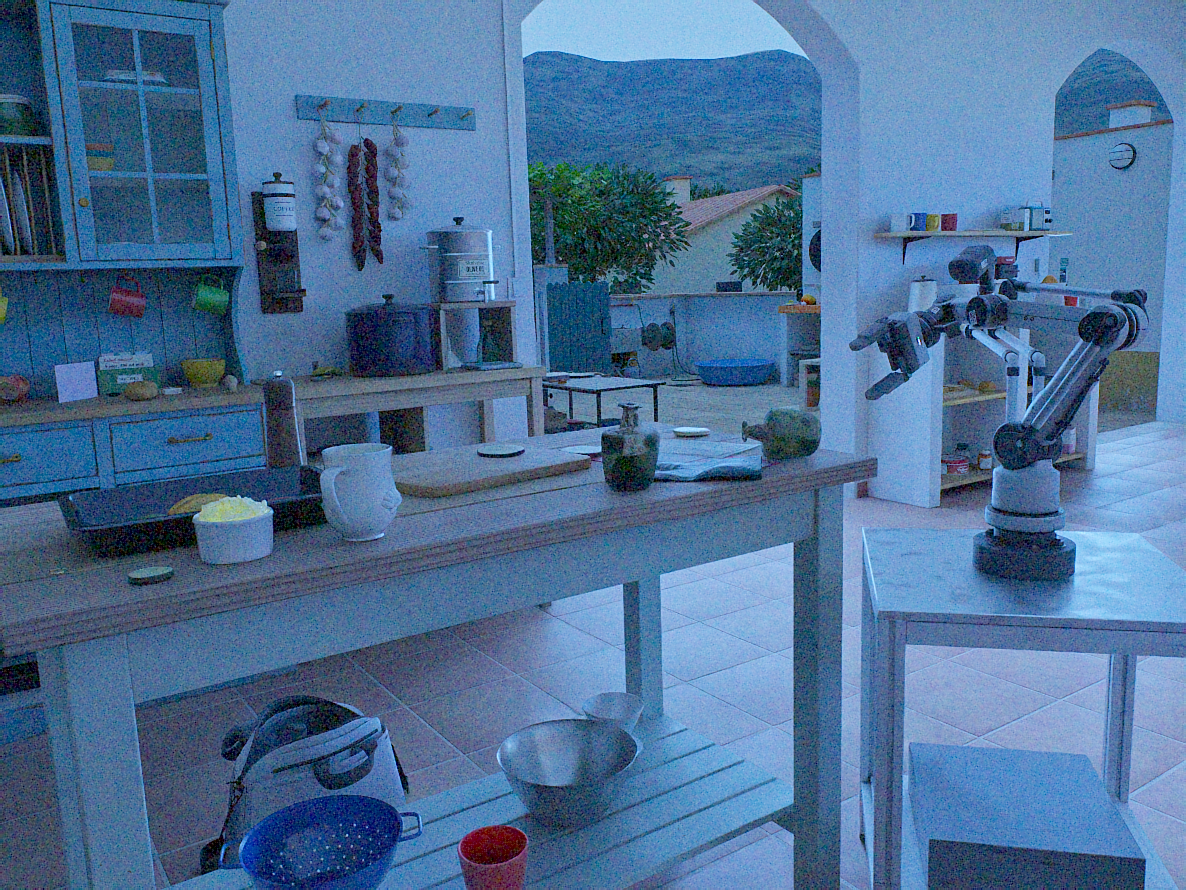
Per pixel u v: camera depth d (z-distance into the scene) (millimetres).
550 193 10966
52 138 2622
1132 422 7179
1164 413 7159
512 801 1759
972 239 5355
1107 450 6126
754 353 11267
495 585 1253
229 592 1027
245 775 1888
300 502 1226
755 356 11259
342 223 3332
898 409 4868
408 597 1186
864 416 5025
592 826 1668
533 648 3125
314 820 1554
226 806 2223
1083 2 5677
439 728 2579
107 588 1016
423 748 2469
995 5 5230
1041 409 1479
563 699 2732
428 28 3472
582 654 3060
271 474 1421
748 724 2538
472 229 3350
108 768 1007
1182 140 6836
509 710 2673
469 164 3622
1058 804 1650
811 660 1622
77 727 986
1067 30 5621
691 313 12120
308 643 1121
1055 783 1717
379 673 2965
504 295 3769
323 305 3376
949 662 2894
